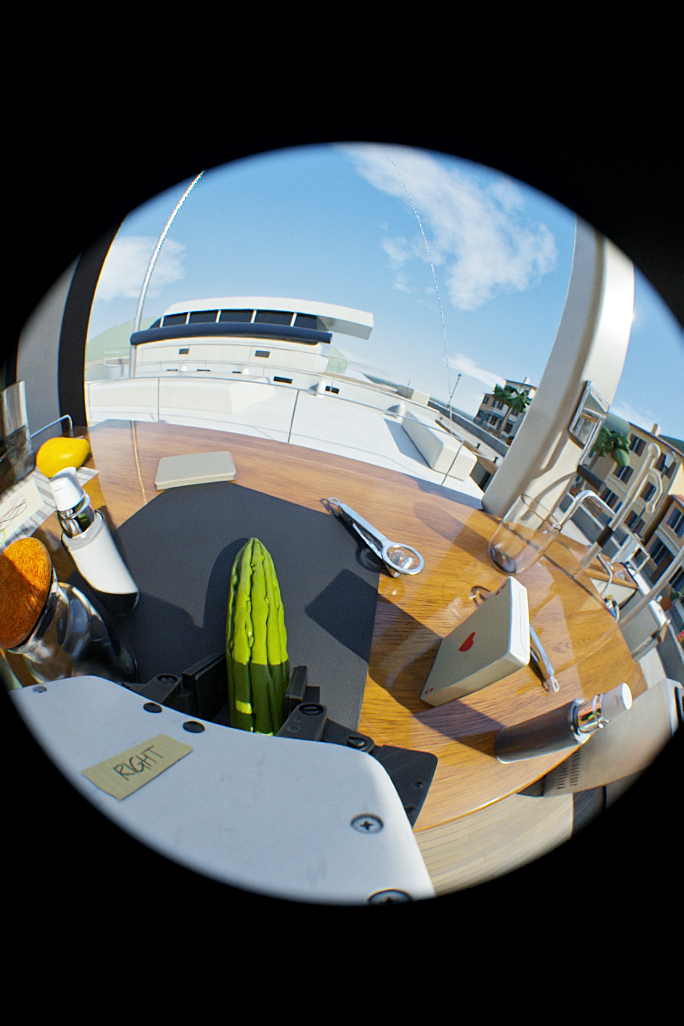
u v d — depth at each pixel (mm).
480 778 79
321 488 322
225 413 2744
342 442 2817
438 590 229
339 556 227
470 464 2879
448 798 68
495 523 410
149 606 123
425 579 237
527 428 433
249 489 271
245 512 237
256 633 109
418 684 144
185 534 187
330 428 3195
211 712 75
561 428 342
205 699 73
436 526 330
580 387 275
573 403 302
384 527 290
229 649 104
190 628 127
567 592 296
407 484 571
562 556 410
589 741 341
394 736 109
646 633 587
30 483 112
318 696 88
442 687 118
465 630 148
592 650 193
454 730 115
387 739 106
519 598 114
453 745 104
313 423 3199
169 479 226
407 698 133
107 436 279
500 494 515
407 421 4460
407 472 2615
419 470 2806
